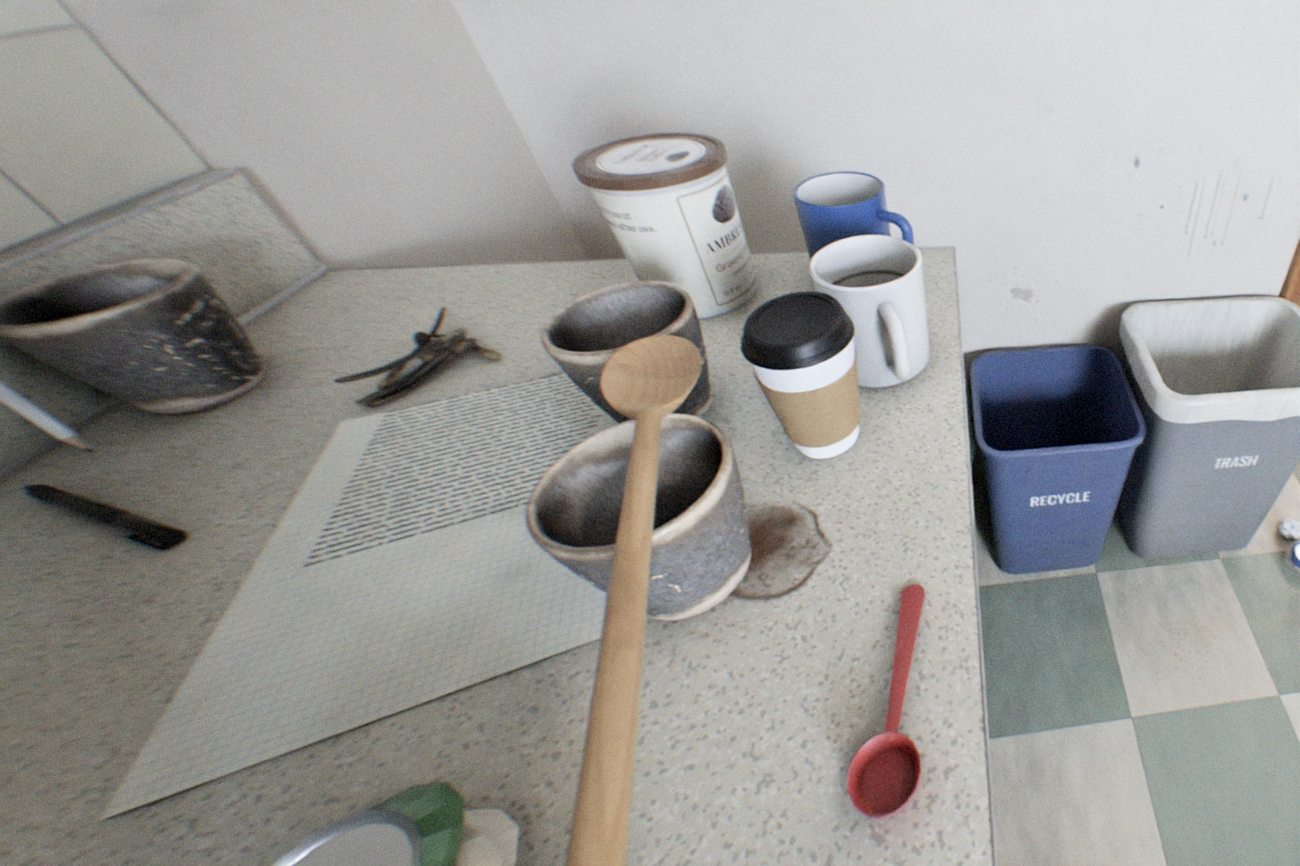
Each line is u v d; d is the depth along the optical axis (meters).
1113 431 1.239
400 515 0.352
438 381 0.447
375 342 0.481
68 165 0.414
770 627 0.309
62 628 0.296
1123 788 1.014
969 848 0.241
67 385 0.395
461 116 0.757
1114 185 1.052
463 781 0.252
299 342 0.477
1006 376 1.258
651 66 0.832
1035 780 1.018
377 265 0.635
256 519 0.349
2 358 0.369
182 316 0.386
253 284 0.504
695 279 0.496
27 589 0.311
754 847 0.239
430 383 0.445
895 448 0.410
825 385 0.351
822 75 0.870
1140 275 1.187
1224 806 0.998
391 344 0.479
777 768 0.260
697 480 0.329
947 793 0.255
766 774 0.258
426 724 0.269
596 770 0.154
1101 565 1.348
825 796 0.253
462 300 0.531
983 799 0.254
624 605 0.196
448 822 0.211
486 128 0.797
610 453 0.300
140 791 0.245
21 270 0.379
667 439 0.312
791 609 0.317
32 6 0.403
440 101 0.727
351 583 0.318
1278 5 0.899
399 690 0.278
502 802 0.247
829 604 0.320
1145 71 0.933
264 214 0.515
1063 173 1.023
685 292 0.395
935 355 0.492
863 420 0.430
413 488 0.368
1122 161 1.025
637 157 0.465
